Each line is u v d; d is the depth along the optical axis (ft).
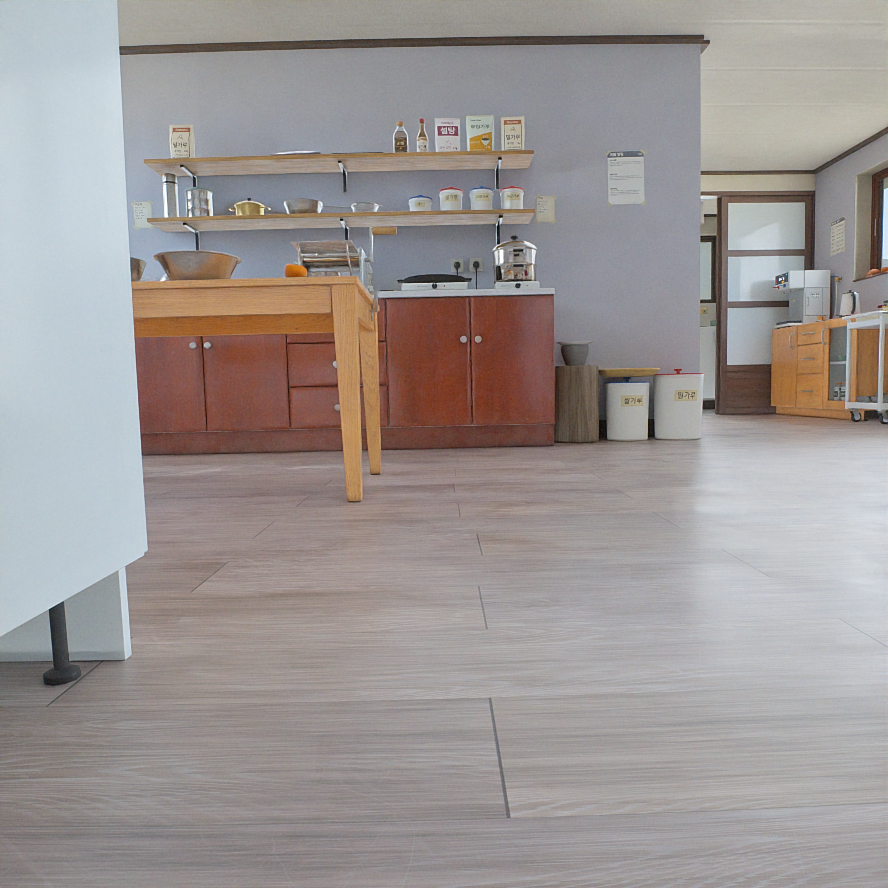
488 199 11.689
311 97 12.047
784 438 11.610
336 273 10.899
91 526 2.275
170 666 2.437
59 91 2.119
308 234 12.267
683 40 11.912
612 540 4.278
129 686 2.272
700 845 1.421
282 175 12.166
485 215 11.627
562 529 4.643
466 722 1.985
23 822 1.539
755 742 1.827
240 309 5.819
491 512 5.339
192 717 2.046
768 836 1.441
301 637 2.706
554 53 12.024
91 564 2.268
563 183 12.235
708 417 19.276
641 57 12.046
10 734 1.951
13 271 1.877
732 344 20.325
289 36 11.639
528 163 11.905
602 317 12.462
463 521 5.003
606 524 4.775
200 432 11.046
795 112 15.364
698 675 2.263
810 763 1.715
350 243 6.196
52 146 2.078
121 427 2.510
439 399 10.812
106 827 1.520
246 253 12.284
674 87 12.100
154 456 10.887
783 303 20.191
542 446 11.117
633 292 12.427
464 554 4.008
